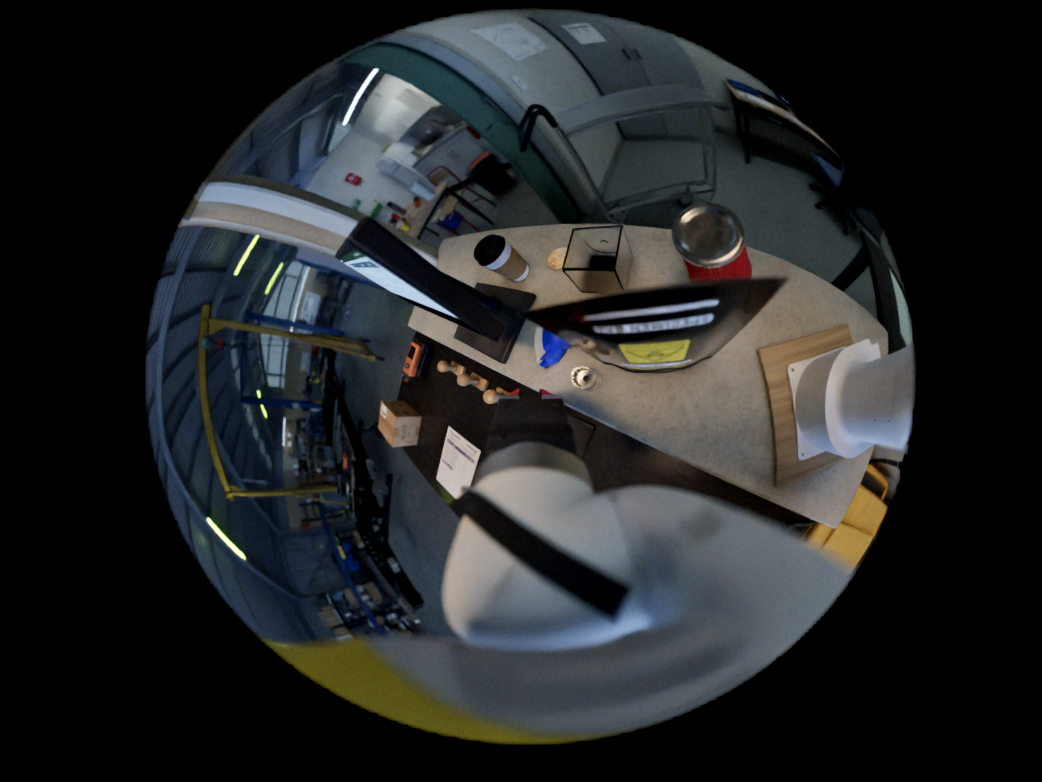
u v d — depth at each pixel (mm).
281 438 7441
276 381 7799
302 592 2090
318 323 8954
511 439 160
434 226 2967
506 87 430
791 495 134
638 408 280
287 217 235
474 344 453
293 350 8165
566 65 416
